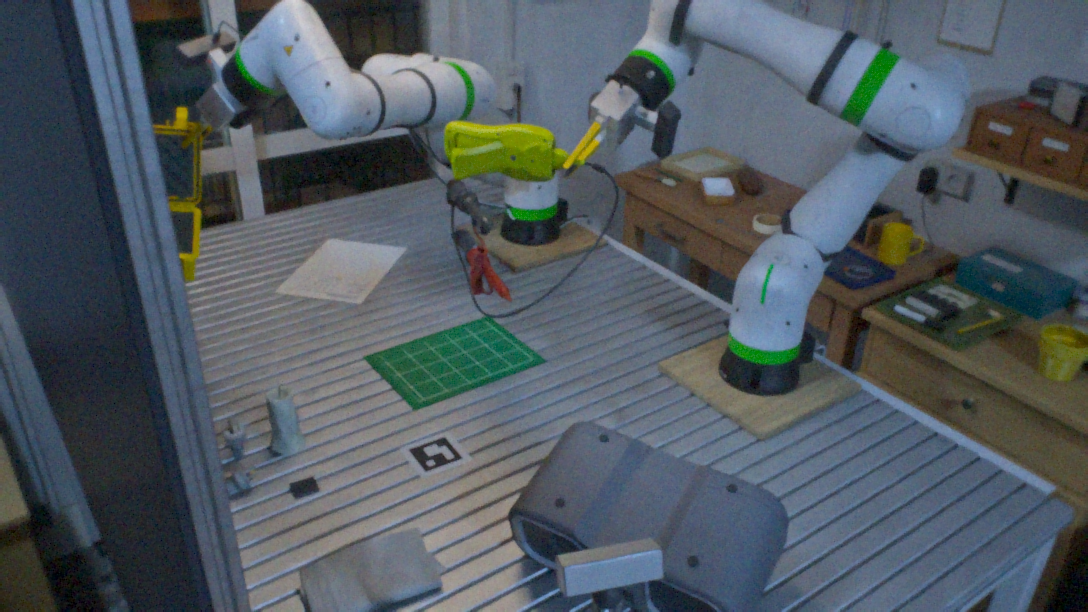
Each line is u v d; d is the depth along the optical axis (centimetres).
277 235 229.1
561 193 310.5
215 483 45.0
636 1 293.7
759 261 162.2
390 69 183.8
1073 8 207.7
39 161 52.1
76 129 36.0
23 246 89.6
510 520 126.8
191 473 44.0
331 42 144.2
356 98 142.9
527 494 125.6
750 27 142.8
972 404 201.8
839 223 167.6
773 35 141.9
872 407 168.5
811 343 173.4
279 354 180.0
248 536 135.4
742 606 111.9
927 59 146.1
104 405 62.0
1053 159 191.4
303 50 140.3
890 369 220.9
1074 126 191.0
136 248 37.8
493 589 127.3
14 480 197.9
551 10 276.8
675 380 174.2
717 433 160.4
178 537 46.6
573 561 75.6
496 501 144.2
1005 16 221.3
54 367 106.1
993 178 235.0
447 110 167.8
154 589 71.5
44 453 248.4
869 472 153.2
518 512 124.1
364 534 136.3
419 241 228.0
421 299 201.3
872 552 135.5
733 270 262.9
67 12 32.7
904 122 136.1
